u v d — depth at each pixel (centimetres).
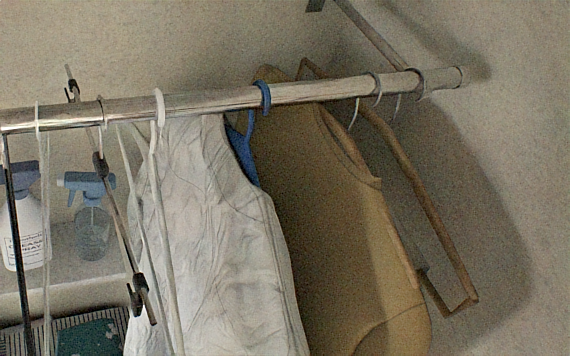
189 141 68.1
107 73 79.6
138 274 45.2
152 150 54.4
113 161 94.3
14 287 92.3
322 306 68.5
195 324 67.1
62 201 98.7
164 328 55.6
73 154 90.4
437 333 72.2
